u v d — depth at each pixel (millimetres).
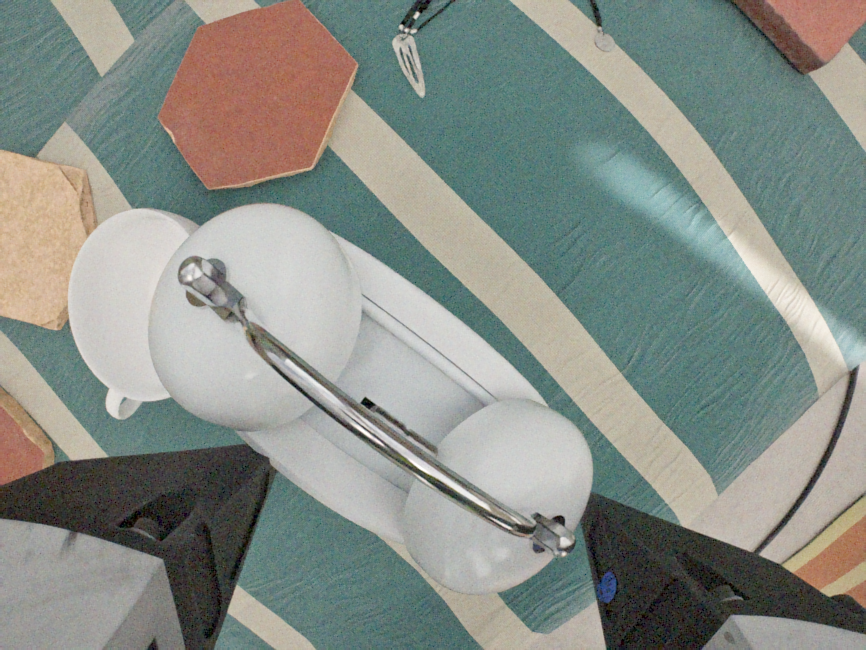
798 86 260
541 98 260
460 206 267
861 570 312
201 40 237
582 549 265
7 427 264
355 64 243
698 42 255
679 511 261
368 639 290
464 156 264
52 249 249
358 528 288
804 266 271
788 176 268
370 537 289
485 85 259
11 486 51
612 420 281
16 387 273
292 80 243
